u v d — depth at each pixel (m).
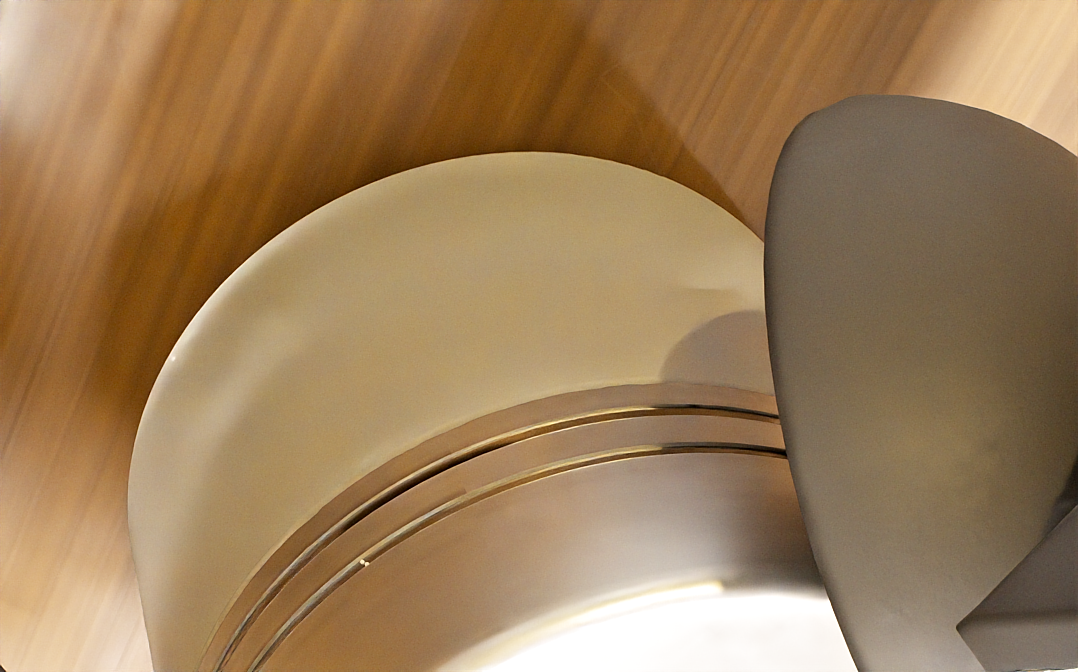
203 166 0.146
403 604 0.117
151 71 0.142
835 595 0.102
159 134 0.145
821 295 0.103
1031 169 0.109
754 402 0.127
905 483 0.101
